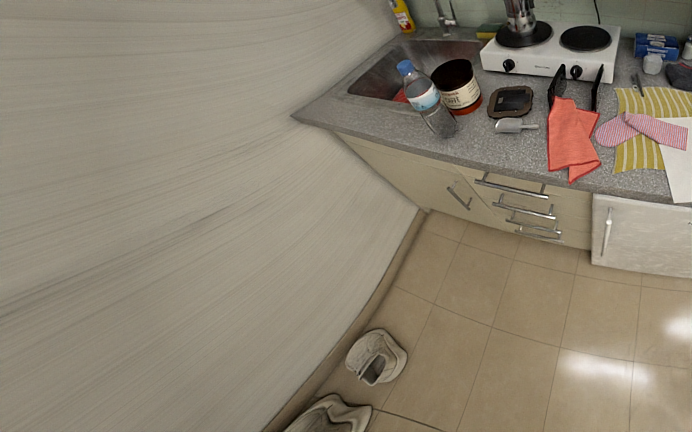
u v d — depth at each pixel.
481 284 1.022
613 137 0.523
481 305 0.955
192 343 0.546
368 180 0.863
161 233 0.481
